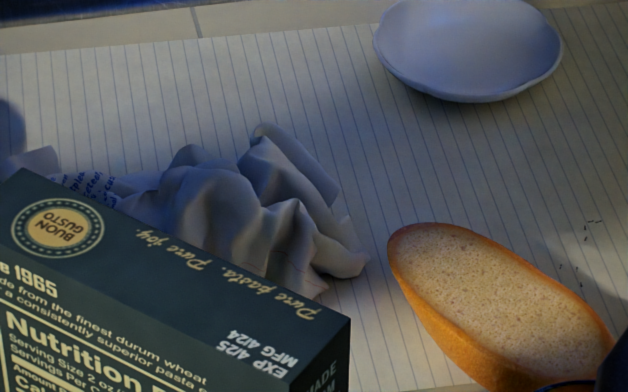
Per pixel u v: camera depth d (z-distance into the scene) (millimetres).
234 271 562
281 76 967
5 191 591
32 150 865
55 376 597
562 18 1014
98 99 948
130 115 938
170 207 814
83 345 576
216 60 978
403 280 809
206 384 548
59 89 955
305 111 942
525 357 772
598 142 925
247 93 954
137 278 559
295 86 960
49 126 929
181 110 942
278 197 837
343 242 843
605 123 937
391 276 842
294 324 543
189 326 542
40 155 868
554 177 901
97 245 571
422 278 810
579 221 875
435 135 927
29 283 574
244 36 996
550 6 1025
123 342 562
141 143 919
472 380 789
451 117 940
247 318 545
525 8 994
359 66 975
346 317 546
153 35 997
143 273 561
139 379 568
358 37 997
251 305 550
